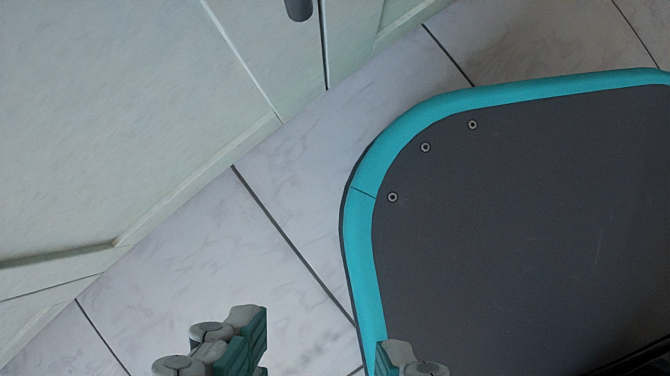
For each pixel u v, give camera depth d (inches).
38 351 23.55
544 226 13.57
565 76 14.02
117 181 12.36
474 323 13.46
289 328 23.65
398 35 19.32
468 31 24.28
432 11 19.24
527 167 13.65
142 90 8.98
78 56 6.28
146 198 15.97
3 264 10.04
